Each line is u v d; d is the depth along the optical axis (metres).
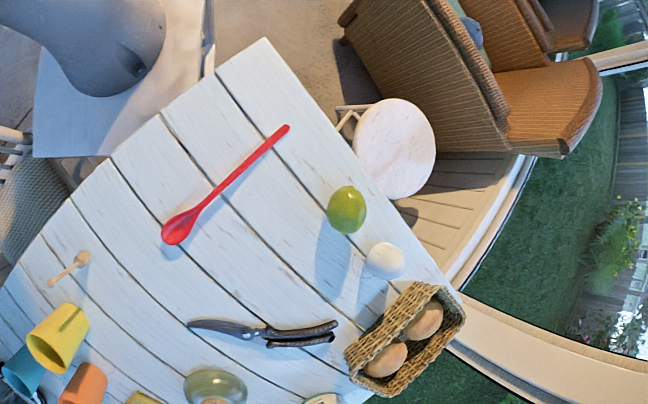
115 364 0.237
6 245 0.294
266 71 0.379
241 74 0.366
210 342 0.309
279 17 1.161
